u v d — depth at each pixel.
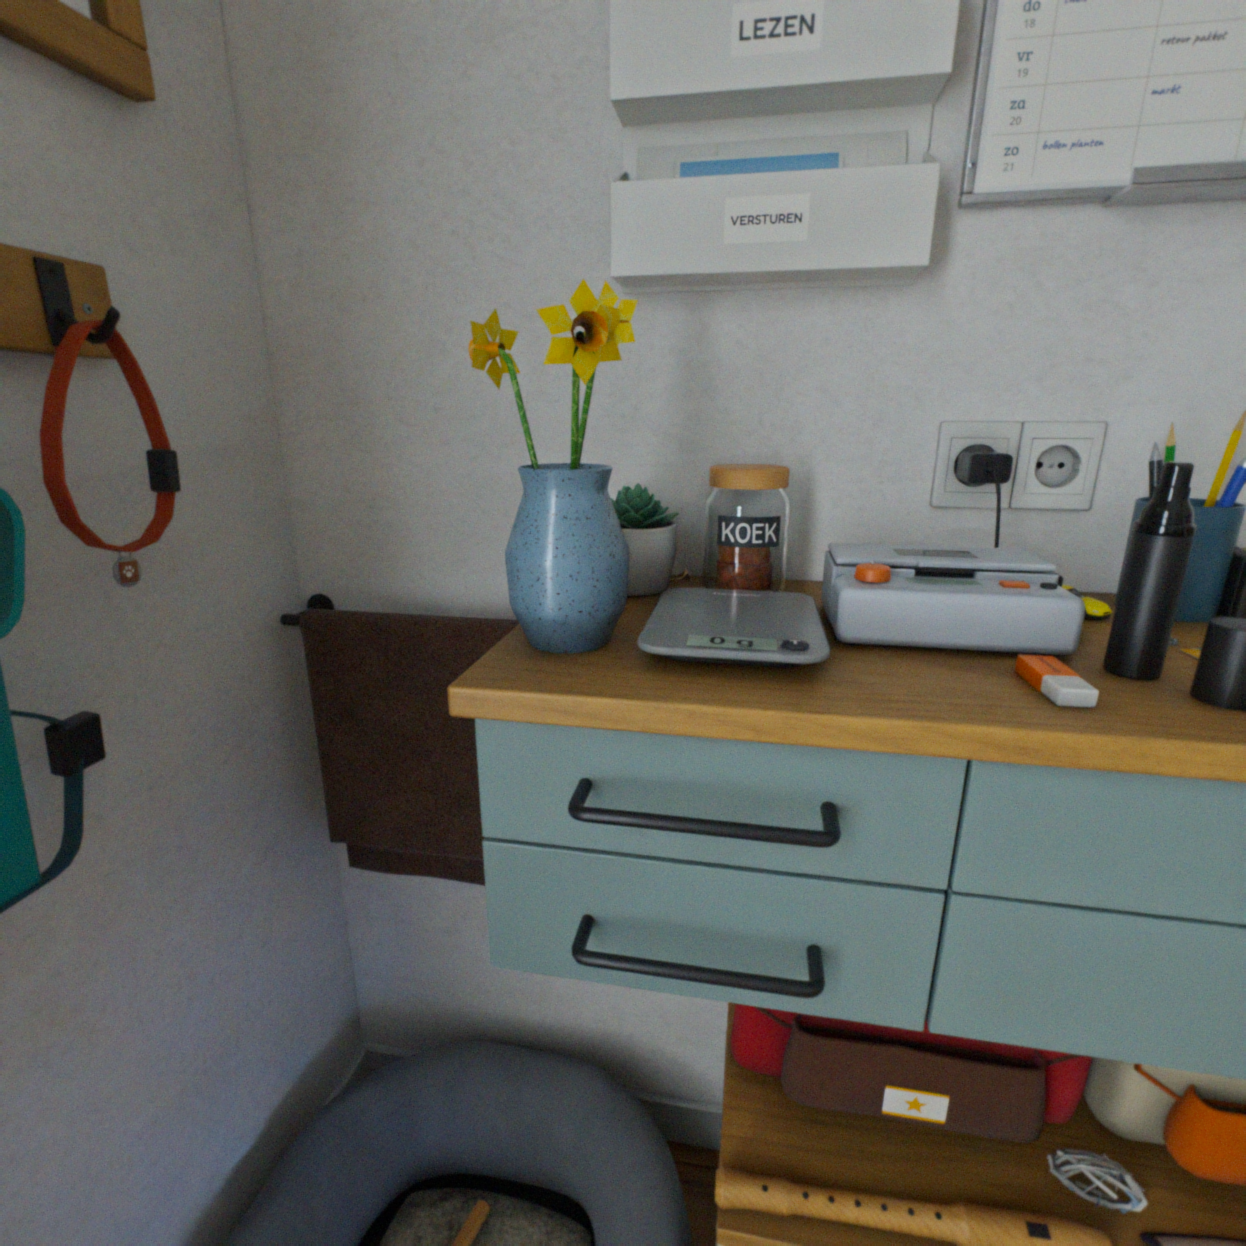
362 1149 0.809
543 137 0.654
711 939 0.488
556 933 0.512
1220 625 0.405
